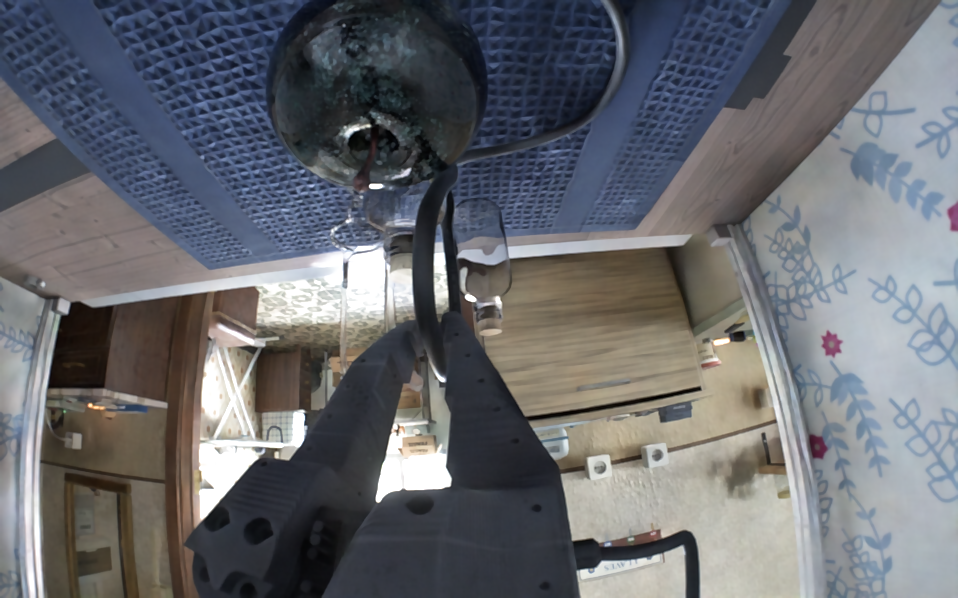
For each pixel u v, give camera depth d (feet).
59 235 0.712
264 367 9.916
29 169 0.485
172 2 0.339
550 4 0.462
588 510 3.190
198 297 4.095
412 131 0.354
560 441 2.829
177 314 3.980
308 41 0.276
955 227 0.430
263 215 0.848
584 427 3.494
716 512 3.103
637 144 0.772
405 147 0.375
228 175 0.695
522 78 0.592
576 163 0.823
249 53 0.458
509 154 0.777
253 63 0.476
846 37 0.460
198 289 1.190
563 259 3.222
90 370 2.701
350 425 0.268
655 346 2.917
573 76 0.594
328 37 0.273
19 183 0.502
